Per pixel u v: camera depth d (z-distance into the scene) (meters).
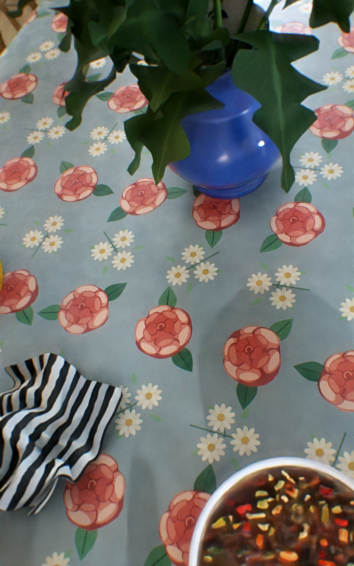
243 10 0.524
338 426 0.469
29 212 0.668
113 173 0.680
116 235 0.625
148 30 0.351
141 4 0.348
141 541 0.446
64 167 0.701
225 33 0.378
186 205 0.632
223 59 0.456
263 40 0.446
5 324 0.585
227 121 0.528
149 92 0.451
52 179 0.693
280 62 0.444
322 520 0.379
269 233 0.590
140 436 0.493
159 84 0.380
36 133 0.747
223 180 0.559
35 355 0.557
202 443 0.480
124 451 0.488
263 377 0.504
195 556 0.377
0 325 0.585
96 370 0.536
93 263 0.609
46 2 0.930
